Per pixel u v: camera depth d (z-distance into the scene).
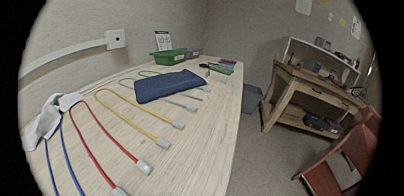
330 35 0.551
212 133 0.169
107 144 0.124
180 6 0.661
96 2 0.198
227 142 0.154
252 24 0.971
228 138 0.161
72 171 0.067
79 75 0.259
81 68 0.259
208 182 0.103
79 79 0.263
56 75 0.169
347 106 0.419
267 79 1.239
